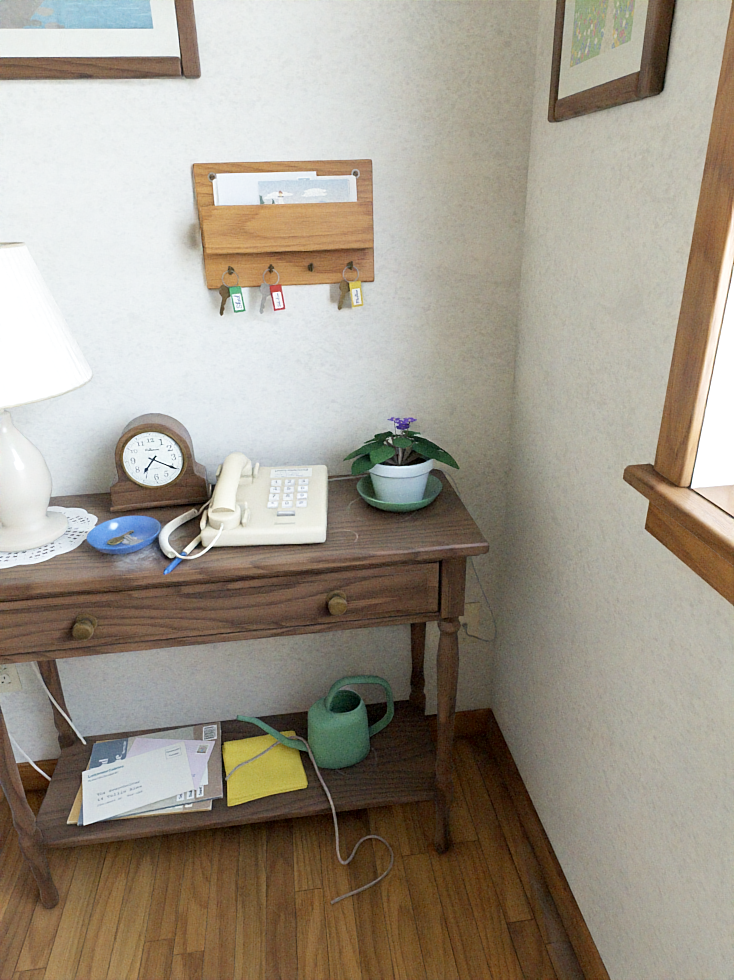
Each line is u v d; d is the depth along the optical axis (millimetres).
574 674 1127
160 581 997
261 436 1290
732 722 717
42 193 1073
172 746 1424
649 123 784
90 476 1277
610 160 879
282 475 1181
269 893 1313
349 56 1052
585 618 1067
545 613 1239
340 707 1438
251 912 1279
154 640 1077
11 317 898
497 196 1167
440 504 1183
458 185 1152
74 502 1233
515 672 1442
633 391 867
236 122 1069
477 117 1112
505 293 1239
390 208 1152
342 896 1297
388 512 1158
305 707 1579
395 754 1405
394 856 1379
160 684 1496
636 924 974
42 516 1091
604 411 949
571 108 933
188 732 1466
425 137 1114
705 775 774
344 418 1297
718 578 701
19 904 1305
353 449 1326
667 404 766
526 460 1275
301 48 1040
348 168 1106
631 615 918
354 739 1355
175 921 1266
